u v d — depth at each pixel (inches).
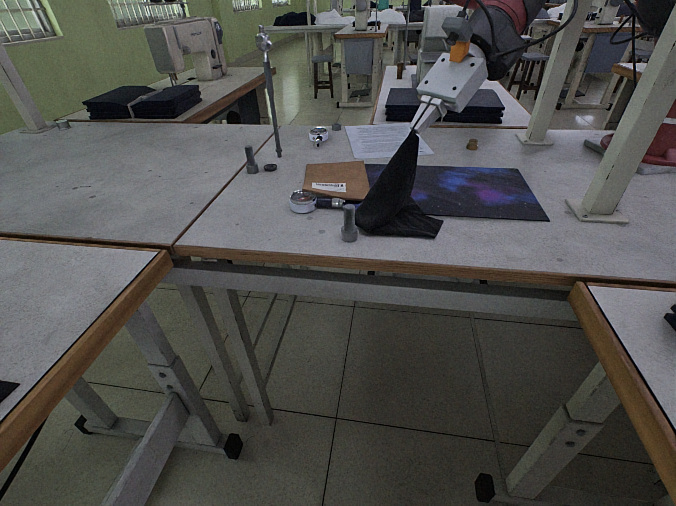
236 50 265.80
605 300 18.49
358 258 22.19
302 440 41.42
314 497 36.70
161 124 47.28
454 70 21.78
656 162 30.13
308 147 38.31
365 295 24.27
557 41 32.07
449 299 23.20
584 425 24.51
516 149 35.78
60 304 19.69
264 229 25.24
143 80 171.10
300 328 55.26
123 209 28.39
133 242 24.56
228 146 39.44
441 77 22.15
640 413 14.28
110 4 151.22
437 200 27.58
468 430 41.68
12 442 14.39
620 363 15.67
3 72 42.14
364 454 39.93
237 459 39.97
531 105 151.55
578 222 24.56
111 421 40.86
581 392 23.56
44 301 19.93
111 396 46.88
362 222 24.25
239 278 25.29
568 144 36.38
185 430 40.44
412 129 22.48
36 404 15.29
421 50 60.20
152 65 176.58
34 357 16.79
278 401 45.48
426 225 24.62
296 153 37.00
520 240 23.07
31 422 15.13
